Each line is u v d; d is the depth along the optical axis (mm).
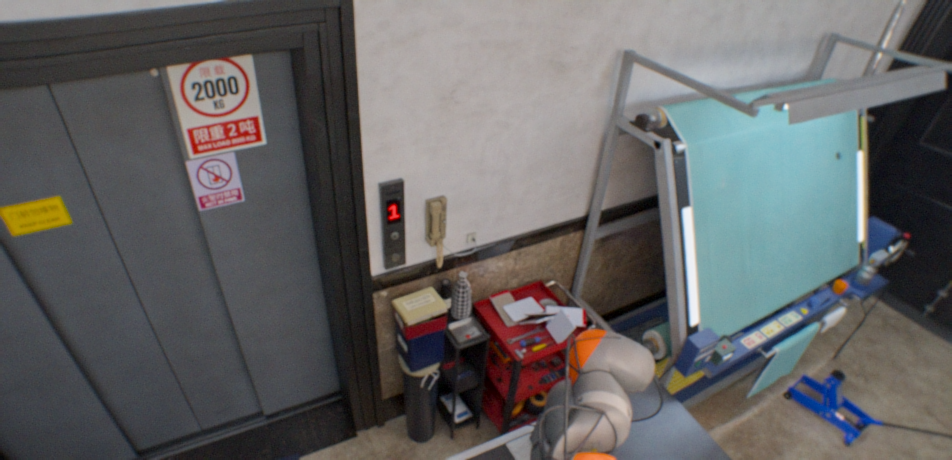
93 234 1861
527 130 2209
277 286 2366
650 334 2607
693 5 2246
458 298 2411
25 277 1820
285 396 2799
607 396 1134
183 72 1677
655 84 2418
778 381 3188
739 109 1720
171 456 2613
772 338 2405
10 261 1733
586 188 2603
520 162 2294
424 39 1761
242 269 2226
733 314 2396
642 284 3389
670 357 2340
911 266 3732
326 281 2316
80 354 2105
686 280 2216
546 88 2129
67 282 1910
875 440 2834
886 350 3427
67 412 2186
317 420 2866
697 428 2025
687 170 2141
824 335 3536
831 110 1872
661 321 3307
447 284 2353
